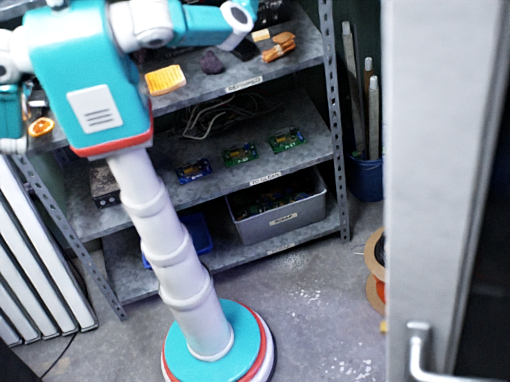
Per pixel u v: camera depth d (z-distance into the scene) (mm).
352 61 2187
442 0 477
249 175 1996
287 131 2090
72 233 1908
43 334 2283
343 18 2118
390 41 517
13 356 1748
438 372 960
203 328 1818
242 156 2049
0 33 1146
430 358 931
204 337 1855
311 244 2407
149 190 1405
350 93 2281
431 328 862
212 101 2111
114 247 2413
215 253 2306
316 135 2072
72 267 2536
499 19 479
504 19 484
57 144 1659
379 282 2108
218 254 2300
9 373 1682
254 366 1958
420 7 486
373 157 2360
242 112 2139
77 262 2550
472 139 578
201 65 1721
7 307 2169
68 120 1186
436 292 790
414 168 626
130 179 1359
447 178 626
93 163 2170
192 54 1821
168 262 1563
